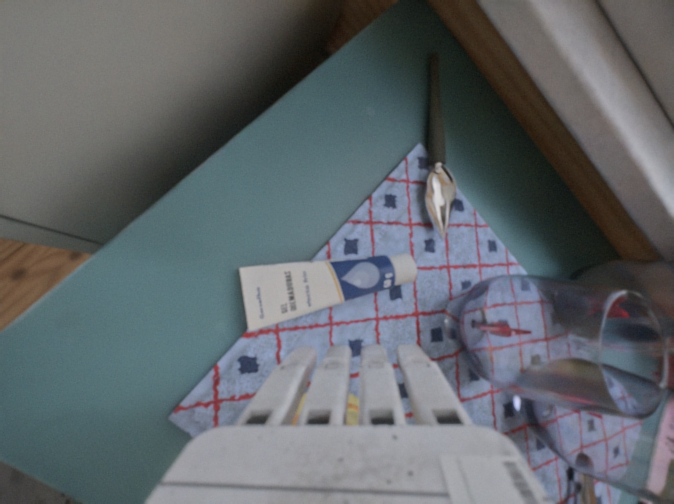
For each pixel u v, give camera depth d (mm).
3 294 612
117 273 174
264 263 209
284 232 217
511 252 311
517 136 339
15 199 183
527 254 321
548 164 356
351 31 414
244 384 190
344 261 210
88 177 224
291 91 234
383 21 280
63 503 423
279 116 227
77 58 146
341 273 204
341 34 428
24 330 155
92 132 192
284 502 54
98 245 334
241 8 217
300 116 234
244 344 193
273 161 220
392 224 251
